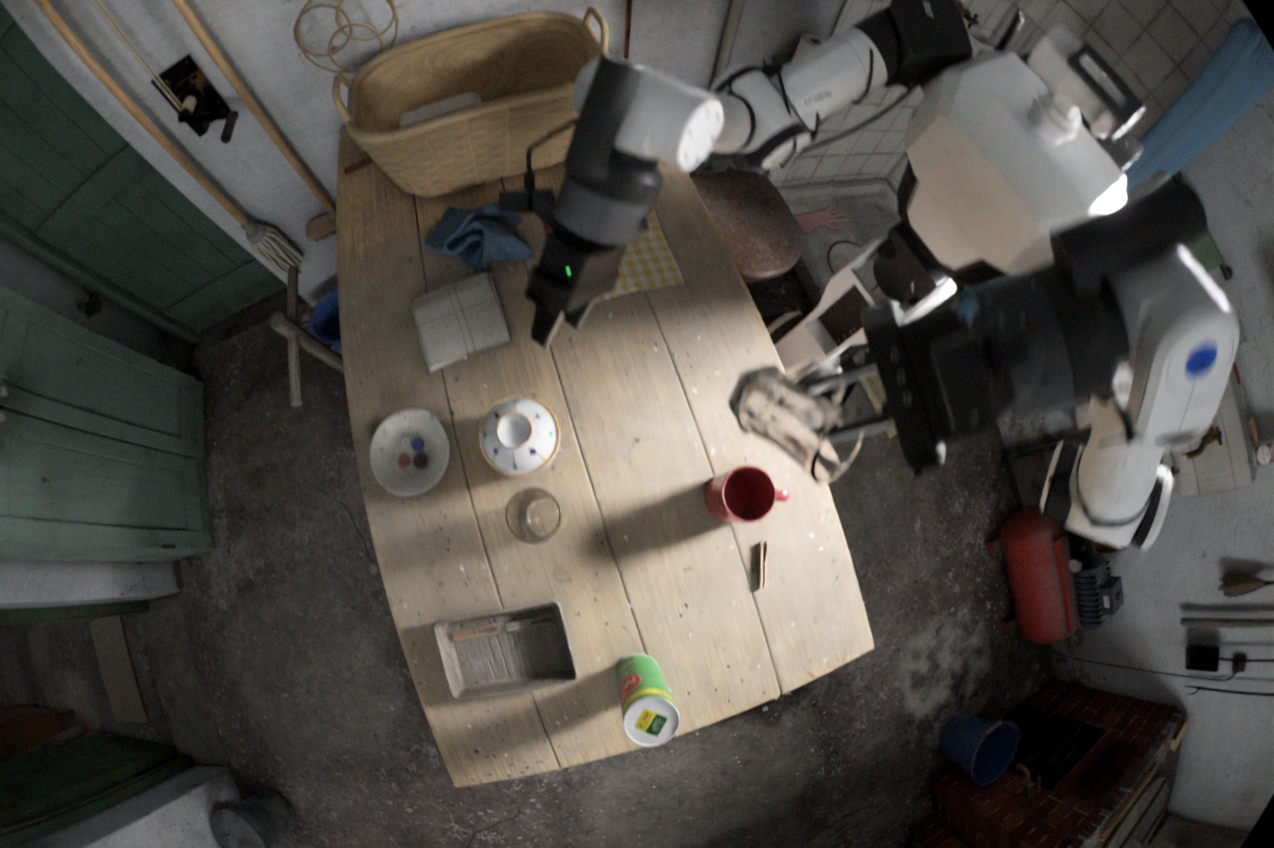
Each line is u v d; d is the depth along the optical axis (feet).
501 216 2.571
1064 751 2.802
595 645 2.024
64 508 2.359
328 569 4.637
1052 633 3.578
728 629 2.046
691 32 2.955
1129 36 1.248
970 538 4.806
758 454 2.255
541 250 2.519
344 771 4.011
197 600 4.421
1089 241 0.426
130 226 3.051
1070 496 0.863
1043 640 3.684
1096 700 3.117
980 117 1.020
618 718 1.934
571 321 1.666
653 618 2.059
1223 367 0.275
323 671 4.329
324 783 3.941
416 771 4.081
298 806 3.803
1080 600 3.271
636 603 2.076
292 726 4.112
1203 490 1.941
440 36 2.193
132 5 0.976
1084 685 3.543
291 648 4.372
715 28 2.939
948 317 0.708
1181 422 0.385
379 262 2.502
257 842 2.854
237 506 4.765
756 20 2.883
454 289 2.408
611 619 2.056
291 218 3.525
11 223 1.743
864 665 4.448
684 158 1.009
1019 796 2.710
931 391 0.766
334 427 5.045
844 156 5.086
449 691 1.946
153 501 3.684
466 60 2.435
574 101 1.042
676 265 2.478
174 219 3.382
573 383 2.329
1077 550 3.348
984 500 4.927
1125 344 0.443
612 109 0.896
